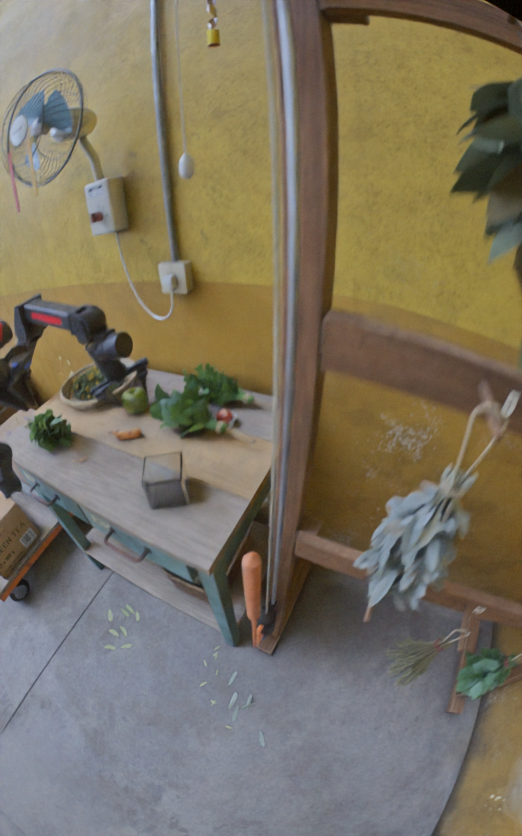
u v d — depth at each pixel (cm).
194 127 43.9
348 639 115.2
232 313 77.8
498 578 92.7
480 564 93.3
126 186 60.3
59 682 103.1
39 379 149.8
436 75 16.9
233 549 75.6
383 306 59.2
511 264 38.2
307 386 36.3
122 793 73.4
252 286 70.0
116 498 67.1
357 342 27.8
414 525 29.1
